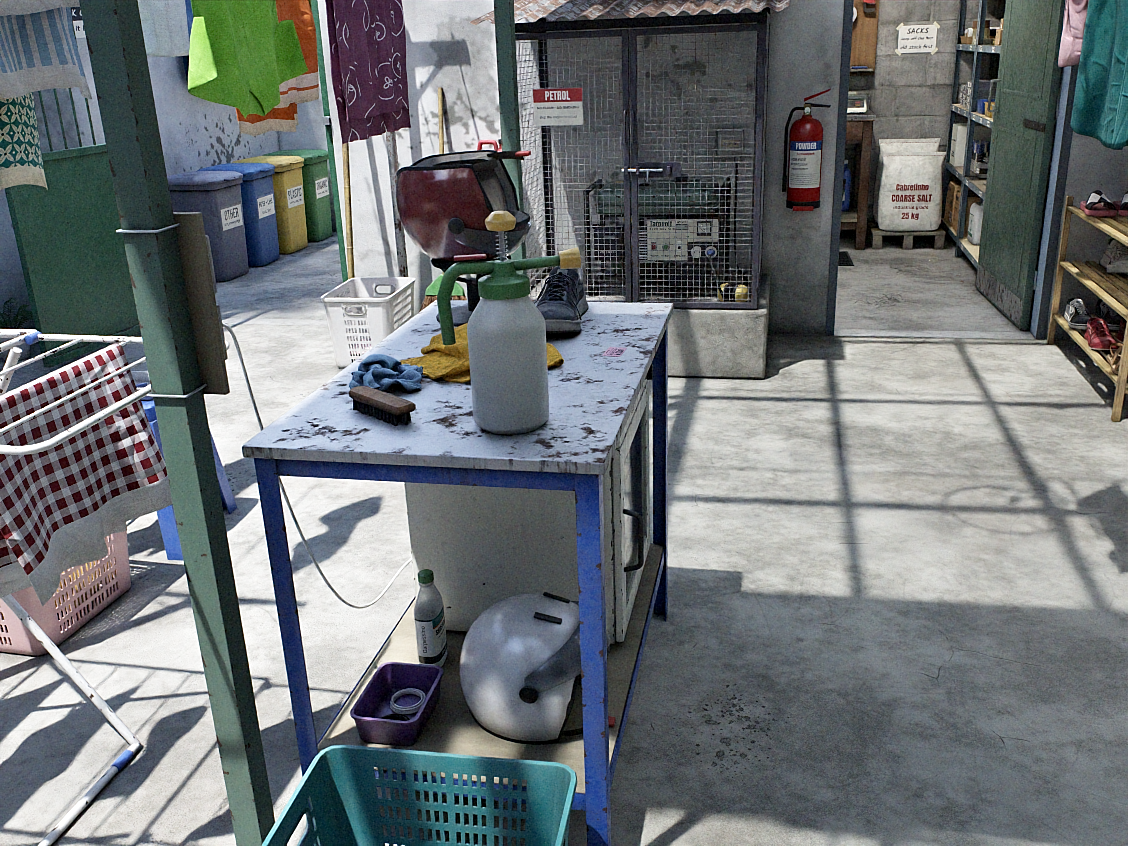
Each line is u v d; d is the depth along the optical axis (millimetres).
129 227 1357
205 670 1601
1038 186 4605
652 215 4746
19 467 1517
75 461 1625
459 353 1895
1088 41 2329
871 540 2916
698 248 4353
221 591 1551
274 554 1637
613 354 1944
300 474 1578
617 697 1929
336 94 3774
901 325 5029
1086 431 3633
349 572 2852
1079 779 1962
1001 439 3593
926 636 2444
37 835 1925
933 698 2217
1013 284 4953
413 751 1647
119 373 1611
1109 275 4217
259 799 1694
